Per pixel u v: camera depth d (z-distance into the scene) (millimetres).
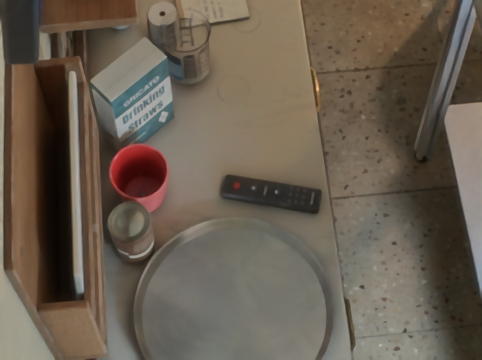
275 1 2154
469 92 3073
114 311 1868
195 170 1988
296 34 2118
